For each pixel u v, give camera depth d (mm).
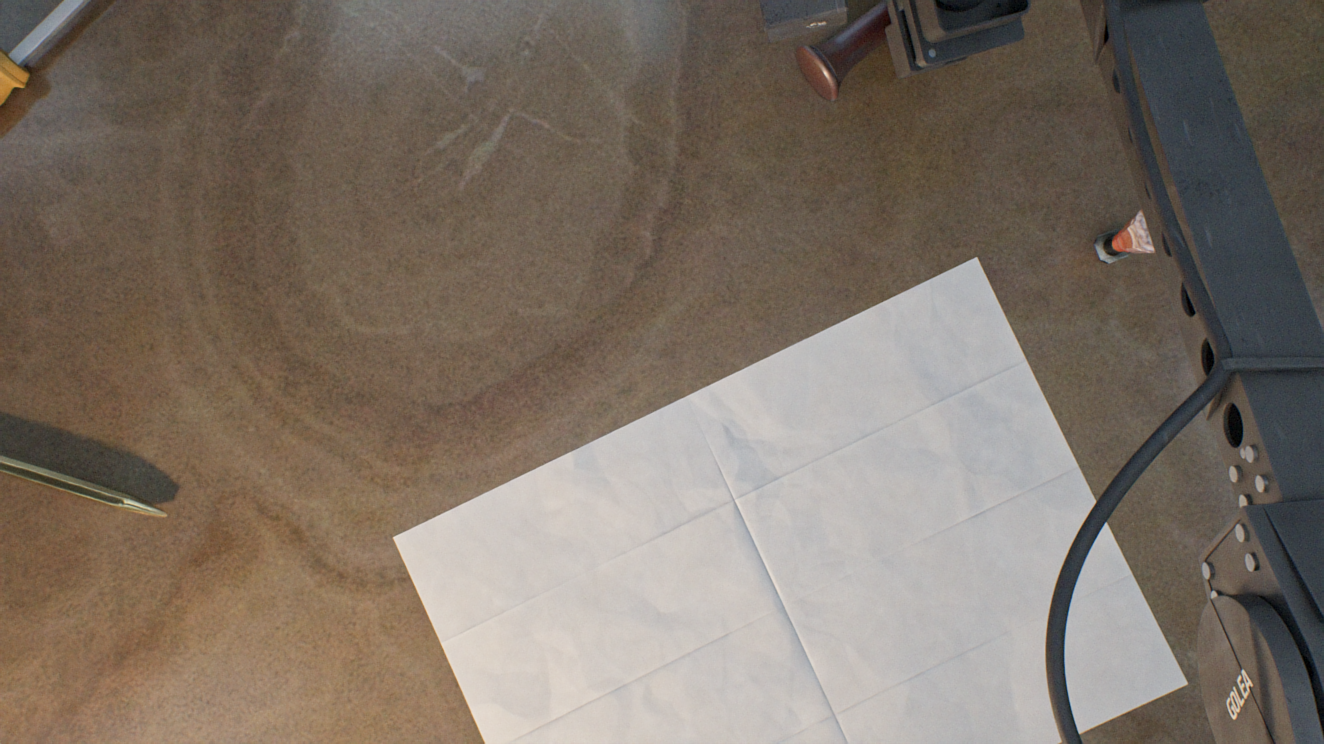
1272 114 851
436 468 841
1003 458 843
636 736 835
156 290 844
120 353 843
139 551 839
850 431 843
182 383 842
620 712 836
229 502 840
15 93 848
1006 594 840
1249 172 501
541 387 843
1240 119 513
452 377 843
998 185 849
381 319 844
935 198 848
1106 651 839
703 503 841
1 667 836
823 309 846
